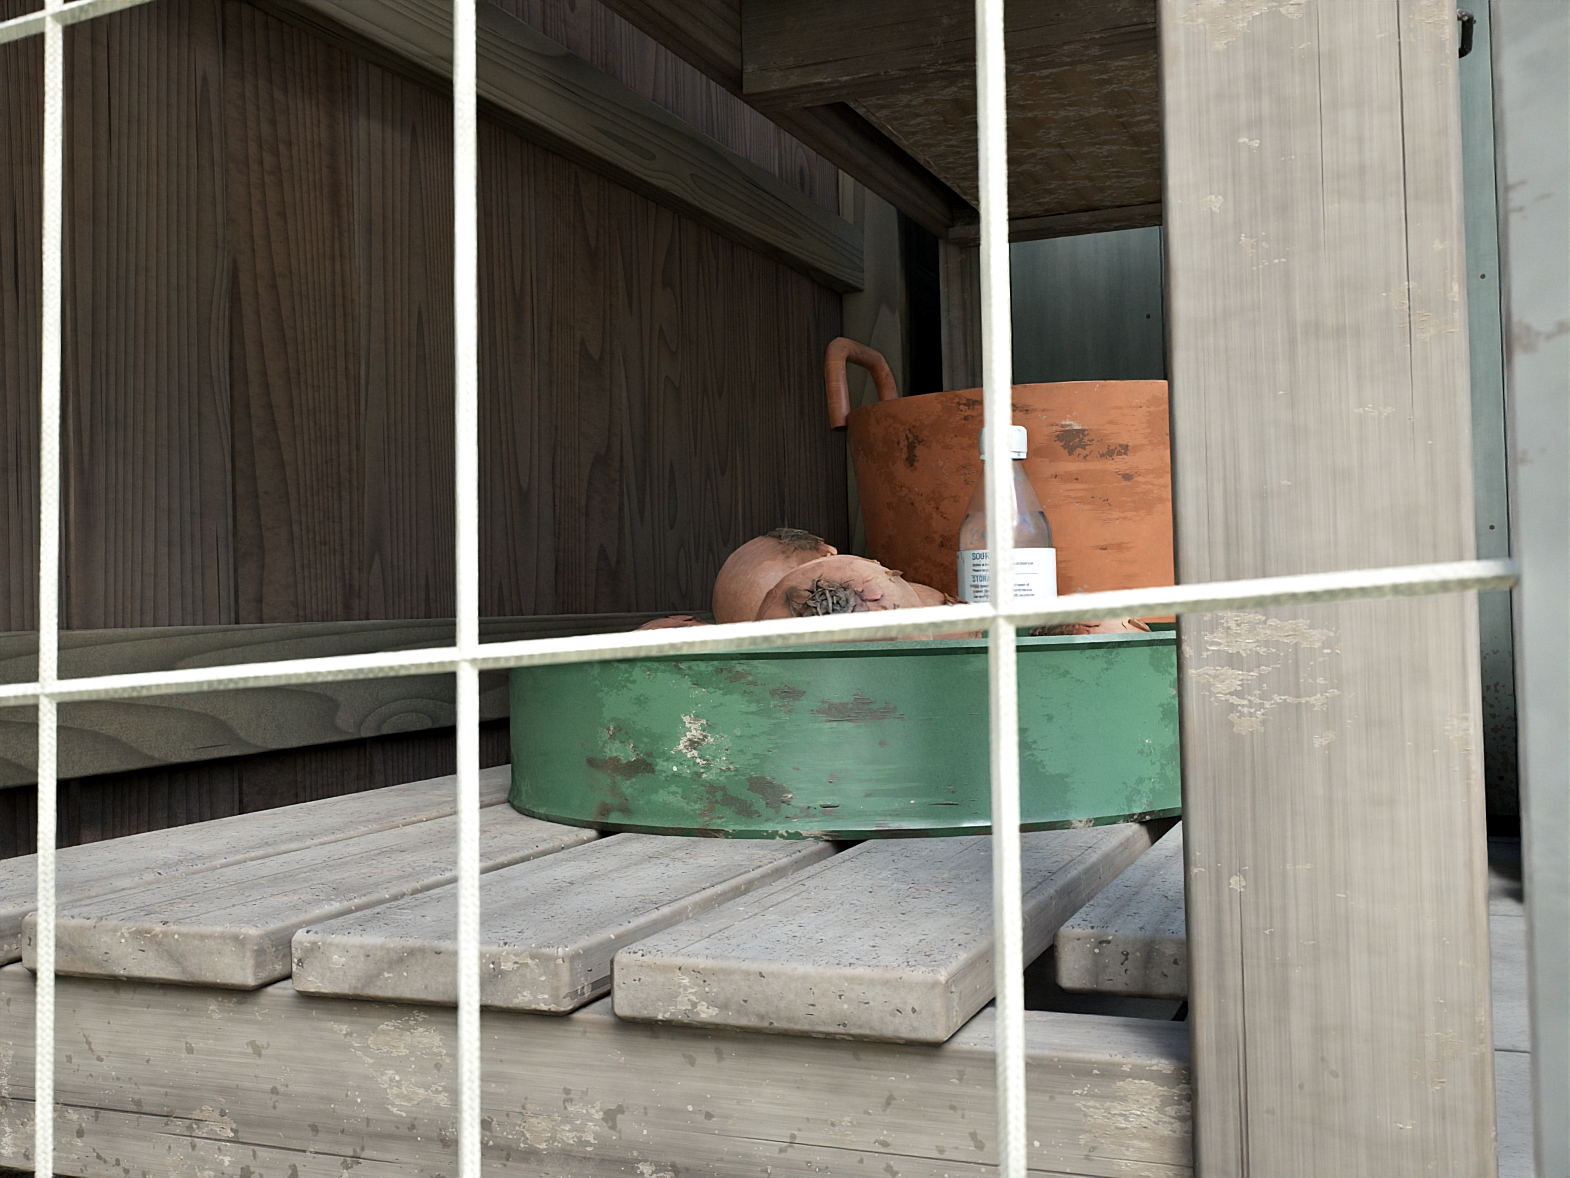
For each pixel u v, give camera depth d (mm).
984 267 135
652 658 639
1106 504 1111
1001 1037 134
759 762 620
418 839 647
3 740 896
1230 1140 357
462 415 152
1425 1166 341
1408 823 343
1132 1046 387
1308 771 351
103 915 497
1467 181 1951
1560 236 112
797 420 2128
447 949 443
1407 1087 343
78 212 1008
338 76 1255
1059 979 440
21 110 971
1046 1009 1189
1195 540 360
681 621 809
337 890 531
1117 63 1347
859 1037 398
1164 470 1117
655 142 1679
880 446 1190
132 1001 494
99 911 504
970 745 614
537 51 1461
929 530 1160
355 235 1275
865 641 627
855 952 413
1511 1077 992
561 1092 436
